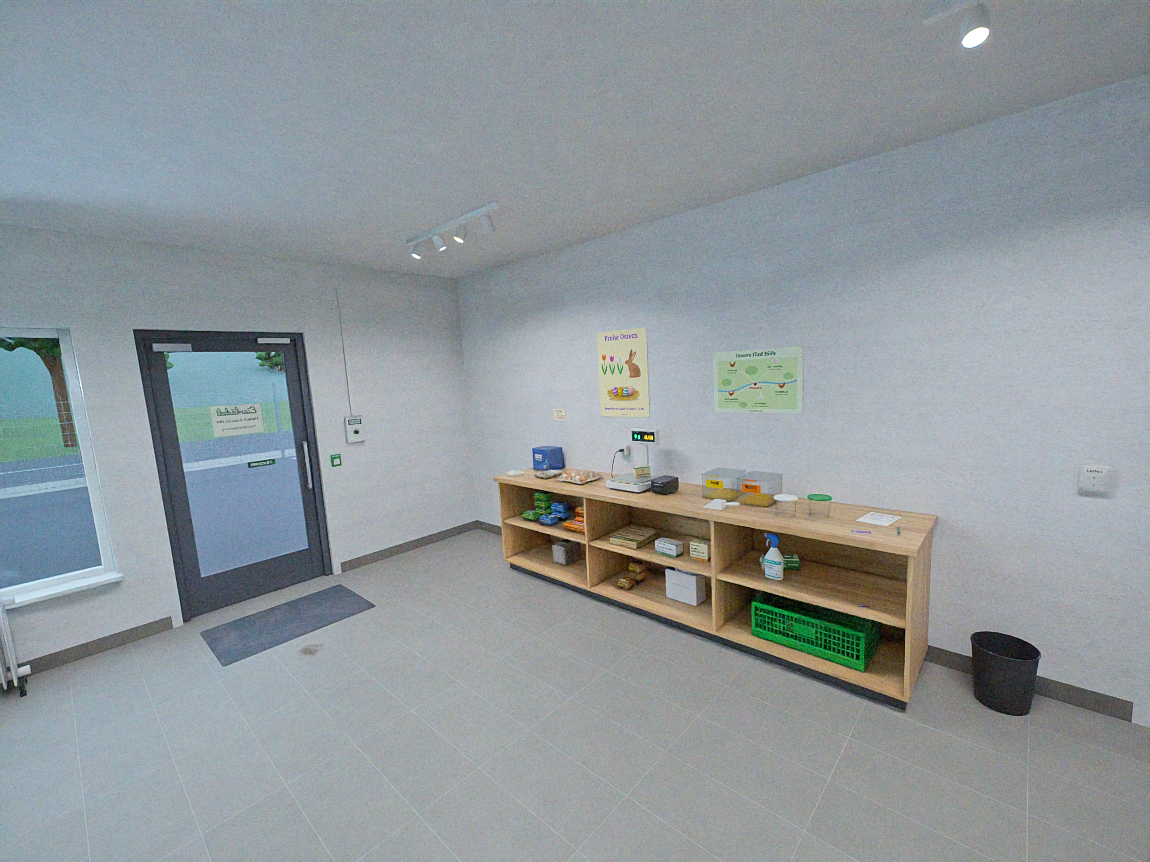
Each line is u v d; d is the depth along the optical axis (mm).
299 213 3053
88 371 3301
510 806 2010
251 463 4075
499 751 2304
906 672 2355
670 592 3504
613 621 3425
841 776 2070
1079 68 1945
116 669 3190
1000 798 1938
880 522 2606
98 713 2760
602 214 3383
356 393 4598
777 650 2811
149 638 3565
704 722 2417
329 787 2157
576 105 1984
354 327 4555
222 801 2121
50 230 3149
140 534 3533
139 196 2676
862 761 2141
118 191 2599
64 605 3277
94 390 3326
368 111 1949
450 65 1690
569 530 4000
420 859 1813
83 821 2069
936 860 1715
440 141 2222
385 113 1969
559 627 3384
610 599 3672
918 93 2050
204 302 3733
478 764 2234
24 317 3087
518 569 4387
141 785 2236
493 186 2779
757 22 1564
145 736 2551
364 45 1570
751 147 2463
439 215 3222
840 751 2200
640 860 1763
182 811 2084
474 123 2081
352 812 2026
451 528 5433
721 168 2705
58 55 1556
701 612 3284
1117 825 1813
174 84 1724
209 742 2478
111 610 3444
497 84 1813
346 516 4589
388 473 4868
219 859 1863
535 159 2460
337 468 4507
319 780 2199
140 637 3561
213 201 2794
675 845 1811
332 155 2305
